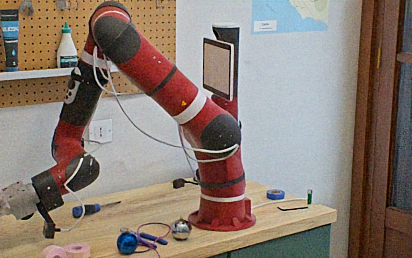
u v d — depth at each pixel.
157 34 2.557
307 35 3.034
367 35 3.186
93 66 1.989
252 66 2.879
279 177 3.077
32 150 2.368
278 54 2.953
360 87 3.248
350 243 3.402
